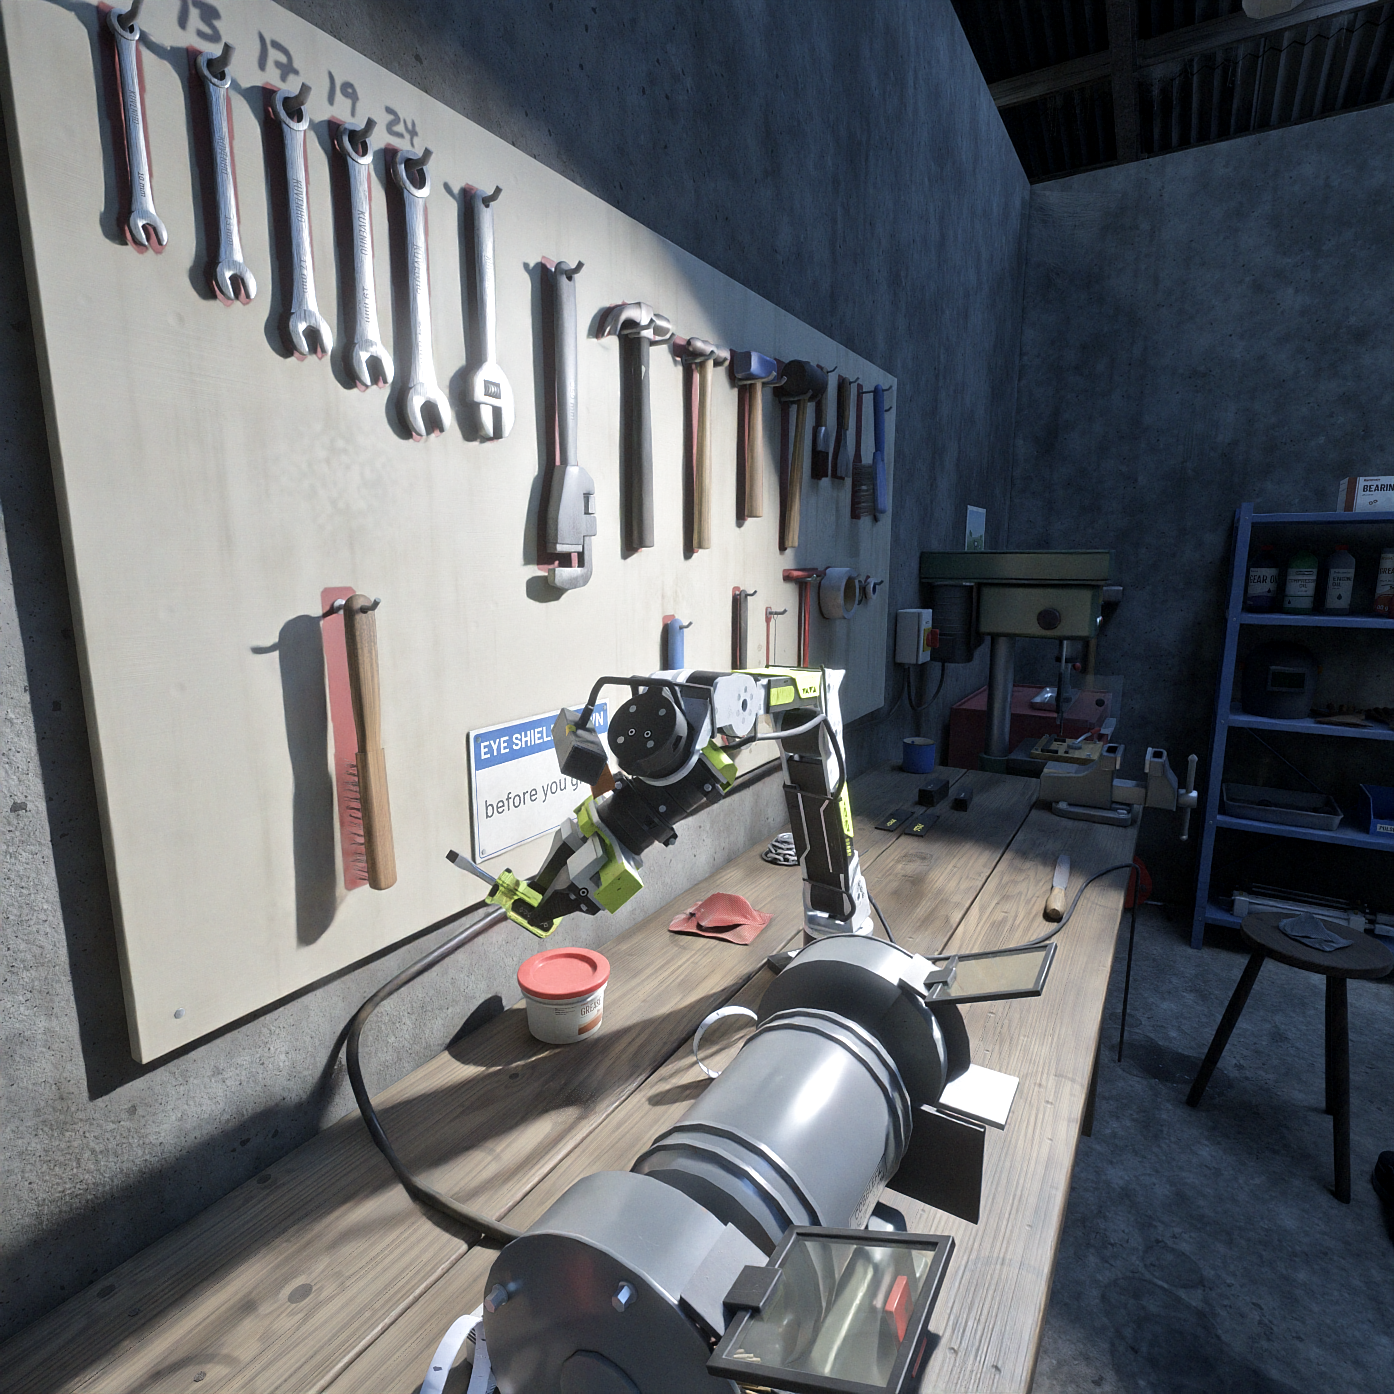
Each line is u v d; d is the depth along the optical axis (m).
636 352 1.086
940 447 2.524
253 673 0.695
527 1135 0.806
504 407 0.892
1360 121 2.767
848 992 0.668
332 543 0.747
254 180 0.658
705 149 1.252
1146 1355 1.493
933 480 2.490
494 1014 1.020
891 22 1.859
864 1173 0.523
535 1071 0.906
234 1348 0.589
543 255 0.946
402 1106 0.849
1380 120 2.741
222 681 0.673
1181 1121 2.112
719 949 1.188
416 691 0.845
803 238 1.571
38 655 0.579
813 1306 0.449
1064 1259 1.698
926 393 2.347
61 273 0.554
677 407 1.214
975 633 2.412
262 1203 0.722
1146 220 3.127
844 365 1.753
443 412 0.826
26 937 0.588
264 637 0.700
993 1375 0.568
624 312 1.040
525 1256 0.418
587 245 1.010
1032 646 3.577
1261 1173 1.933
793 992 0.696
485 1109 0.844
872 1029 0.677
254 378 0.673
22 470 0.562
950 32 2.236
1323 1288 1.630
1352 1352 1.498
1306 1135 2.060
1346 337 2.869
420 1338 0.597
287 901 0.741
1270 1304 1.595
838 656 1.879
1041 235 3.322
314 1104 0.808
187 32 0.607
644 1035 0.974
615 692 1.145
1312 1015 2.599
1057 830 1.701
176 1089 0.690
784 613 1.521
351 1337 0.597
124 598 0.605
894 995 0.646
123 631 0.606
